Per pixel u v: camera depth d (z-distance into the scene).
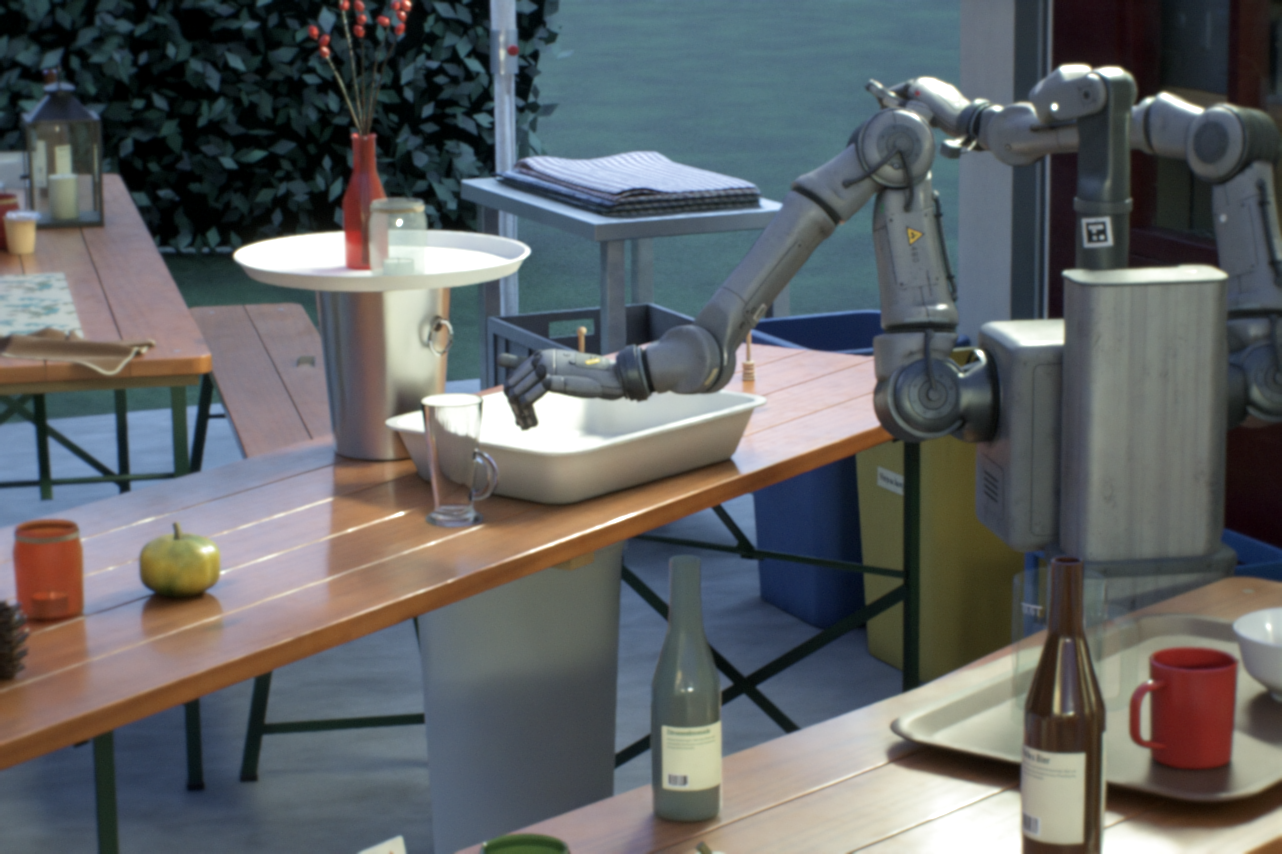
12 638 3.173
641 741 4.837
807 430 4.316
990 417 3.726
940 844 2.692
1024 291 6.168
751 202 6.765
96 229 6.177
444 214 11.035
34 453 7.833
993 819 2.753
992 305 6.282
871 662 5.993
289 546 3.716
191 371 4.882
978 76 6.248
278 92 10.709
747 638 6.162
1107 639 3.245
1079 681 2.584
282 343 6.641
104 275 5.637
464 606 4.482
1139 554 3.607
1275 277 3.804
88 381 4.881
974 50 6.253
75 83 10.424
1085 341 3.556
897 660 5.934
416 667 5.988
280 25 10.606
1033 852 2.616
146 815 5.168
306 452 4.209
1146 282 3.545
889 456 5.849
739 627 6.239
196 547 3.483
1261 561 5.434
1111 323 3.547
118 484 6.826
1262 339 3.794
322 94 10.634
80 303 5.355
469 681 4.508
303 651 3.353
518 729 4.508
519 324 7.237
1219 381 3.587
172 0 10.480
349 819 5.142
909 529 4.501
